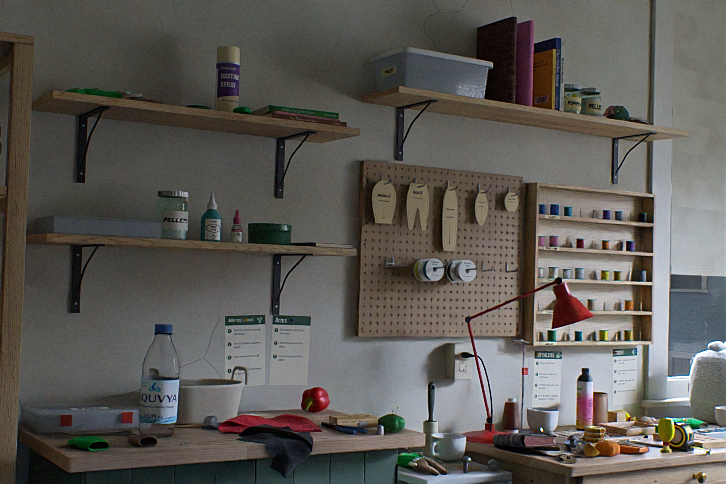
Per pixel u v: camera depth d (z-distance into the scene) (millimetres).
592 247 3557
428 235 3193
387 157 3143
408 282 3149
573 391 3545
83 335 2628
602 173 3638
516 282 3383
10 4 2544
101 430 2422
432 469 2768
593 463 2746
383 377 3122
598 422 3413
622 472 2816
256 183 2901
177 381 2361
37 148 2573
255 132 2835
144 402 2334
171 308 2758
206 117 2594
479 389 3322
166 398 2333
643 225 3660
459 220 3259
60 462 2110
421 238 3178
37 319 2566
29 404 2552
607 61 3660
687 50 3895
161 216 2620
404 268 3142
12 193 2151
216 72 2747
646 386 3727
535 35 3478
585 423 3344
